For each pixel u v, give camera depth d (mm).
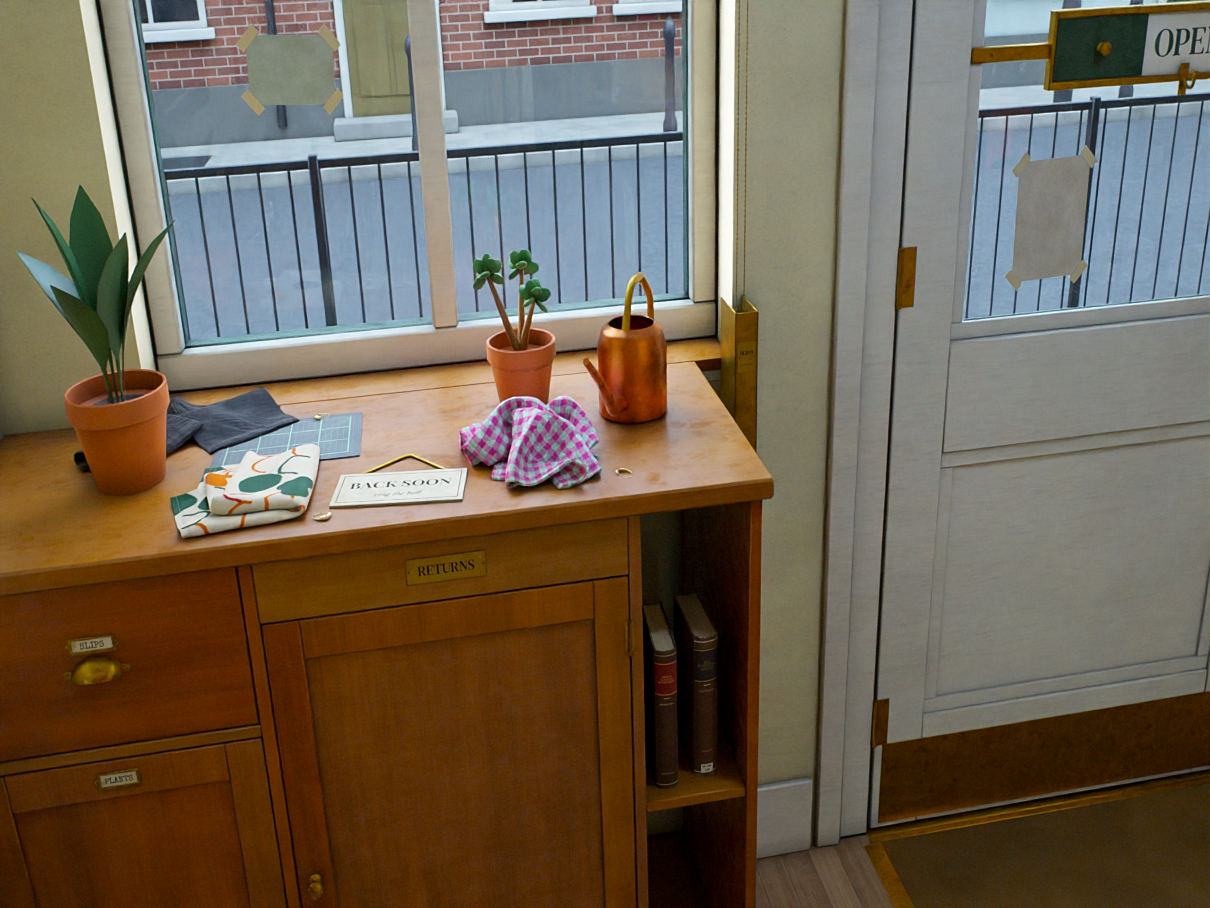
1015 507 2439
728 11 2020
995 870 2513
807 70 2039
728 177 2107
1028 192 2219
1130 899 2428
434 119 2055
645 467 1770
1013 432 2363
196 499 1712
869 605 2434
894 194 2150
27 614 1594
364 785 1792
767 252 2134
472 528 1656
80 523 1672
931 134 2125
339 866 1831
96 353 1703
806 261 2154
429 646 1735
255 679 1691
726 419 1922
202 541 1610
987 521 2437
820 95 2058
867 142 2086
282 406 2044
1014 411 2348
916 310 2234
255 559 1610
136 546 1604
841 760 2525
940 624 2491
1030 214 2235
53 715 1649
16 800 1681
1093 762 2688
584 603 1752
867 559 2396
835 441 2269
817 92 2055
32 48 1800
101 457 1716
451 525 1649
